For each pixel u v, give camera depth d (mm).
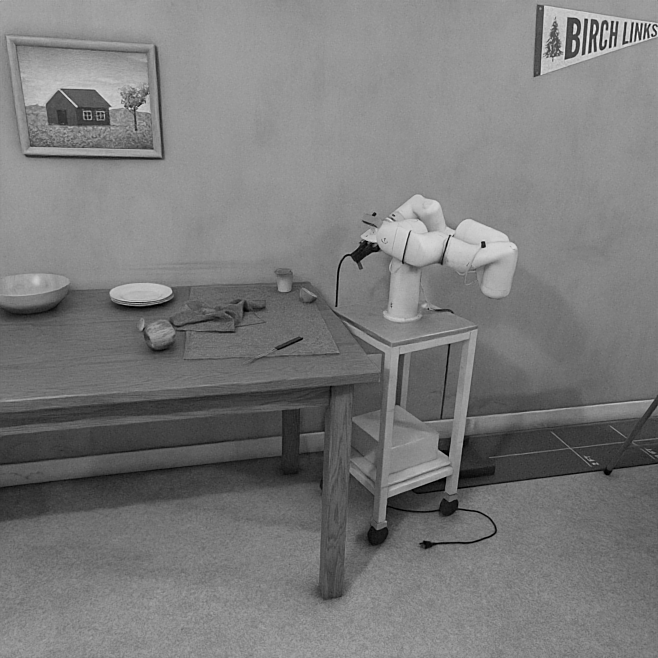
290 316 1826
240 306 1778
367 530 2064
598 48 2208
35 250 1977
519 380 2658
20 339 1594
